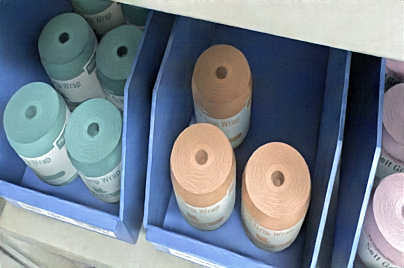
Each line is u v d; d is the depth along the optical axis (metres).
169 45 0.325
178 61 0.355
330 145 0.317
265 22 0.090
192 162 0.336
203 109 0.370
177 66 0.355
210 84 0.365
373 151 0.284
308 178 0.323
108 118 0.359
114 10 0.443
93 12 0.431
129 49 0.388
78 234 0.406
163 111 0.336
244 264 0.324
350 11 0.081
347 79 0.300
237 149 0.425
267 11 0.087
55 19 0.411
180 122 0.399
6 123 0.366
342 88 0.304
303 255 0.377
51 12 0.437
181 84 0.378
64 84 0.406
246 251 0.382
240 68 0.370
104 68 0.382
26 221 0.416
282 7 0.085
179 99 0.380
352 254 0.302
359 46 0.087
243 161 0.419
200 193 0.325
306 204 0.320
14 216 0.419
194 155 0.338
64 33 0.404
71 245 0.402
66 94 0.421
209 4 0.091
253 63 0.466
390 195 0.312
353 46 0.087
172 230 0.396
